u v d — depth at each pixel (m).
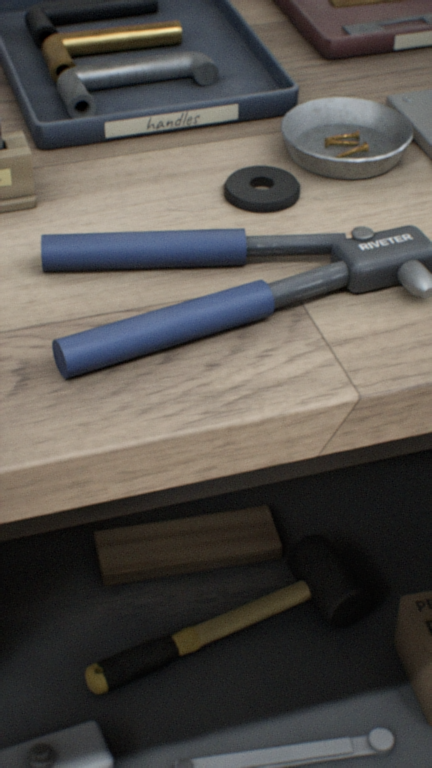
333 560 1.411
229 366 0.724
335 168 0.873
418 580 1.465
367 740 1.292
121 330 0.713
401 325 0.755
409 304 0.772
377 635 1.403
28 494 0.673
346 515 1.544
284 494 1.572
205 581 1.461
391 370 0.722
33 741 1.246
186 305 0.730
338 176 0.879
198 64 0.973
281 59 1.030
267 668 1.367
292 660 1.375
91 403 0.698
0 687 1.345
